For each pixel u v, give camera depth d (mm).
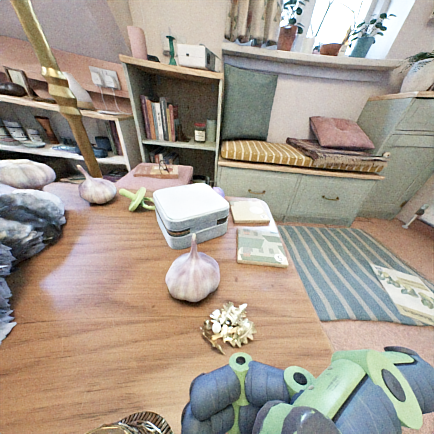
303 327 169
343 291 800
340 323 685
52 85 384
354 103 1262
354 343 635
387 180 1251
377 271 922
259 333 160
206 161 1451
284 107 1257
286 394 82
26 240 195
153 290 185
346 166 1033
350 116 1306
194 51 856
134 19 1020
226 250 247
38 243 208
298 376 87
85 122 1217
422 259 1074
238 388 89
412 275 939
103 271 198
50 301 169
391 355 75
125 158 1080
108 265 206
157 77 1138
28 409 118
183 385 128
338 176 1044
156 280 195
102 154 1086
